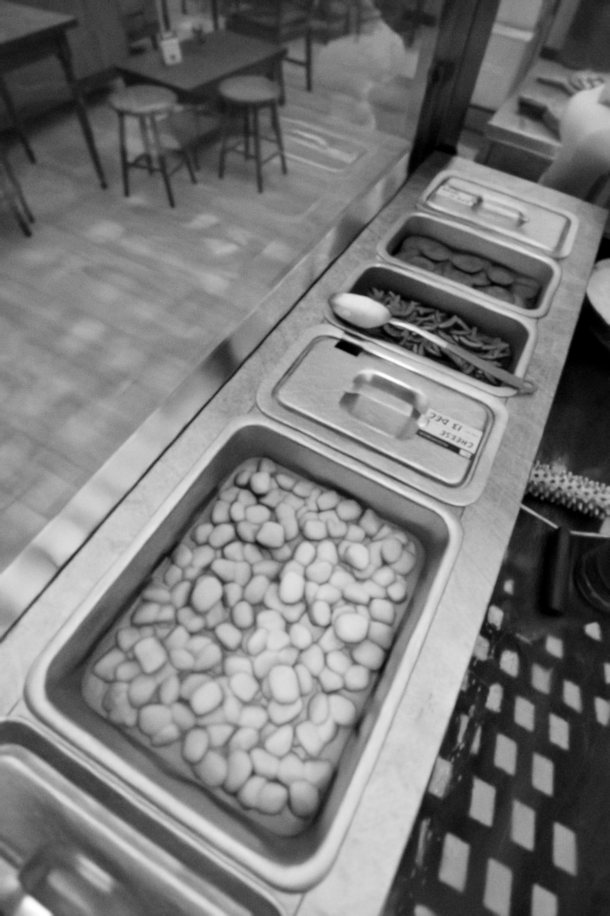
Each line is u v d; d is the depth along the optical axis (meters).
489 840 0.399
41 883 0.276
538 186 0.791
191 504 0.436
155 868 0.274
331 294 0.584
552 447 0.643
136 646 0.366
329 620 0.407
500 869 0.388
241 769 0.341
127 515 0.403
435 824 0.403
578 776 0.430
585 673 0.483
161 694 0.366
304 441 0.456
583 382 0.718
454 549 0.407
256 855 0.283
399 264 0.626
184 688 0.369
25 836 0.276
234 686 0.372
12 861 0.269
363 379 0.515
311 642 0.396
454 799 0.414
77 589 0.365
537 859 0.393
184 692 0.367
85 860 0.274
